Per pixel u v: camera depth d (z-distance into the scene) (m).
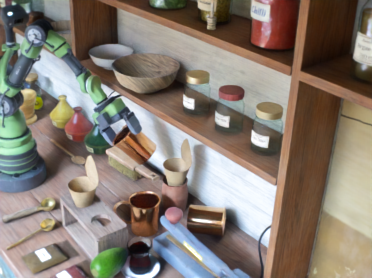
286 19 1.012
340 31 1.001
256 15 1.026
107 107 1.473
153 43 1.571
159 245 1.378
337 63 0.999
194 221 1.442
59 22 1.857
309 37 0.941
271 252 1.183
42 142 1.913
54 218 1.526
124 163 1.700
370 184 1.124
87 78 1.475
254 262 1.391
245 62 1.296
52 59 2.157
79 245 1.420
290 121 1.020
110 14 1.660
